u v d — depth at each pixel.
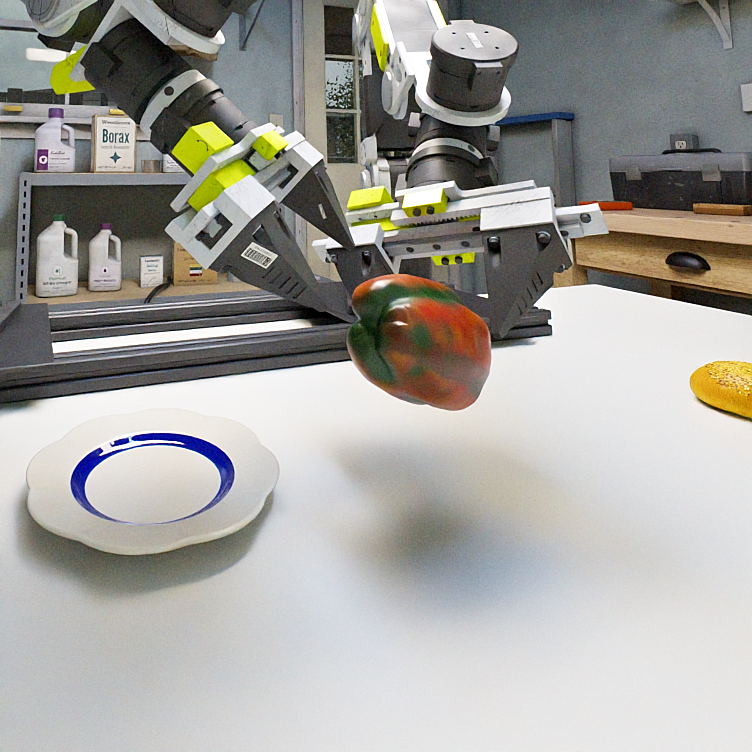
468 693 0.209
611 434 0.414
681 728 0.196
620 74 2.140
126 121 2.099
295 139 0.418
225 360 0.538
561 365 0.562
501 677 0.215
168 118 0.340
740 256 1.314
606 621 0.242
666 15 1.989
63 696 0.207
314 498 0.333
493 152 0.469
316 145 2.618
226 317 0.704
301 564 0.277
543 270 0.327
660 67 2.003
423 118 0.490
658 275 1.485
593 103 2.241
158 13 0.335
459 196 0.386
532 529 0.304
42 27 0.403
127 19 0.374
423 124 0.480
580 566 0.276
